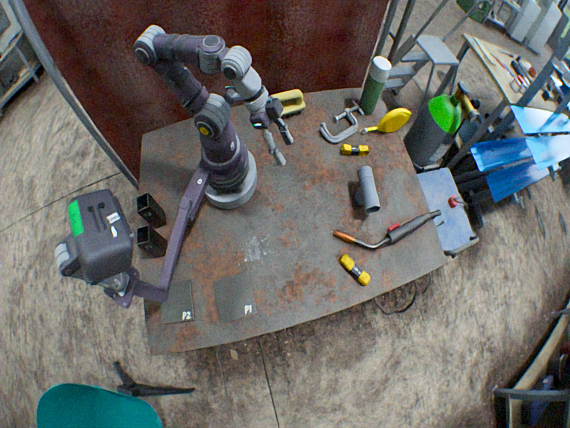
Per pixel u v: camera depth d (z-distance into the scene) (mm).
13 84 1973
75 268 209
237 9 587
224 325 601
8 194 1583
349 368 1332
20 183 1634
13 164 1716
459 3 3303
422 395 1258
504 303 1448
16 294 1265
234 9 585
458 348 1353
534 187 1875
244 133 787
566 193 1942
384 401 1258
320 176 746
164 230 673
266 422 1213
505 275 1528
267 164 752
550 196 1868
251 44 709
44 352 1164
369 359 1349
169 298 608
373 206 670
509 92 1021
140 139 898
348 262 642
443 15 2947
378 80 691
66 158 1733
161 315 591
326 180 742
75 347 1234
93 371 1201
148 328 582
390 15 668
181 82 406
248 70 365
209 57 329
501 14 4218
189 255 654
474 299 1467
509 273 1533
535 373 1030
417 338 1387
